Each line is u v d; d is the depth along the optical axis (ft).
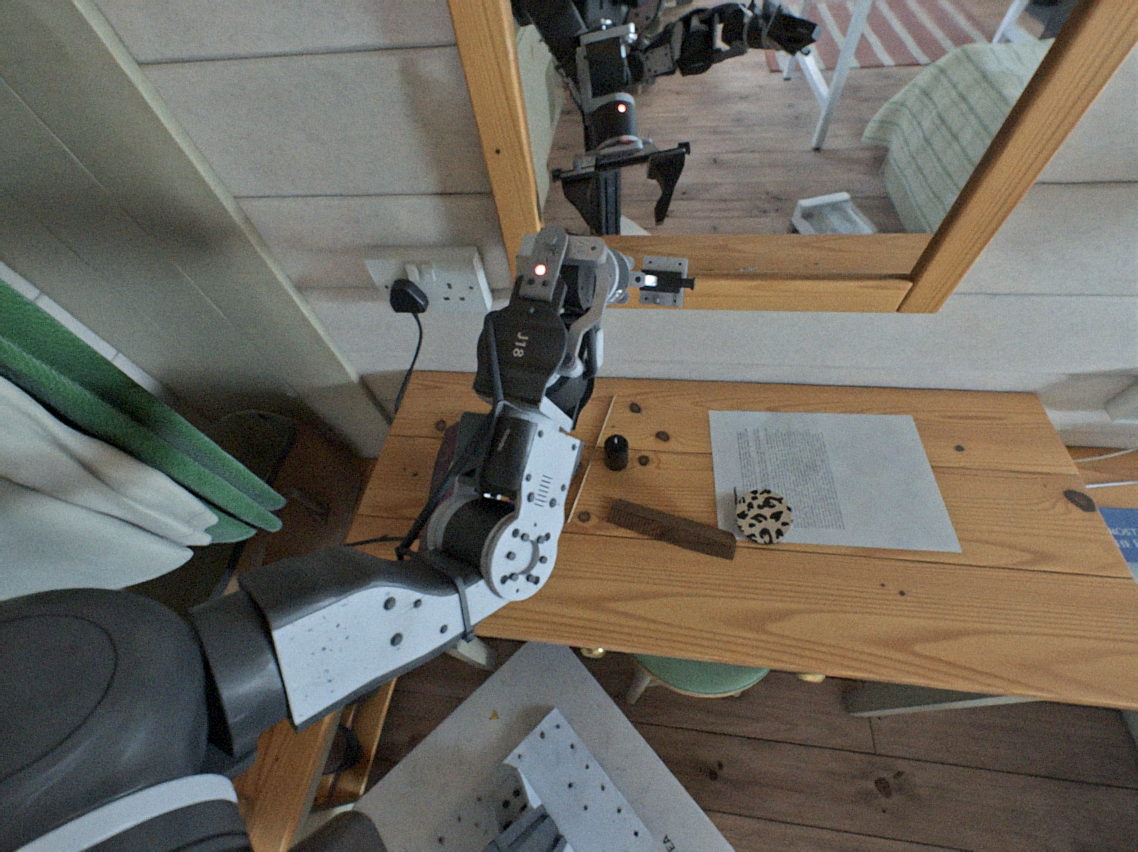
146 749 0.541
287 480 2.805
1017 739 3.537
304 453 2.938
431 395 2.646
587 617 1.918
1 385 1.194
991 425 2.246
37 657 0.549
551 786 2.351
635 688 3.467
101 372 1.416
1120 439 2.560
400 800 2.397
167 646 0.612
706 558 2.010
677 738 3.718
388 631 0.829
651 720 3.800
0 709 0.506
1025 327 2.023
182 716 0.589
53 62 1.521
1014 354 2.151
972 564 1.909
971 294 1.935
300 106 1.608
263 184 1.874
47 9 1.399
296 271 2.239
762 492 1.998
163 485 1.646
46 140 1.752
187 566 2.974
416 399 2.639
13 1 1.392
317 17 1.395
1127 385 2.231
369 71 1.495
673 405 2.468
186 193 1.873
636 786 2.348
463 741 2.516
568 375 1.111
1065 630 1.750
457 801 2.375
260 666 0.687
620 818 2.260
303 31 1.429
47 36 1.459
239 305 2.387
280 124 1.667
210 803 0.562
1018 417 2.258
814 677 1.926
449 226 1.936
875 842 3.289
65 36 1.453
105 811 0.488
